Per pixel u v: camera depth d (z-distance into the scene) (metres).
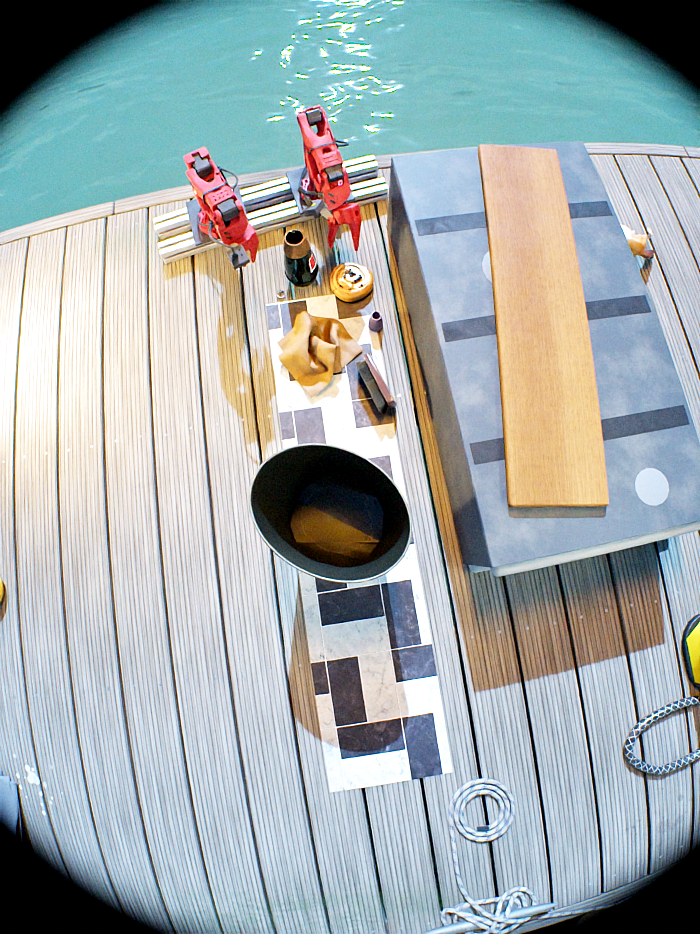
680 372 1.044
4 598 0.945
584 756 0.877
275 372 1.044
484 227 0.874
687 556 0.957
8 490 0.994
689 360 1.051
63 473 1.001
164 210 1.140
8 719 0.890
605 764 0.872
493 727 0.892
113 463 1.005
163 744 0.887
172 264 1.106
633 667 0.912
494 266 0.837
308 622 0.935
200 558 0.963
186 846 0.843
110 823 0.849
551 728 0.890
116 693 0.906
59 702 0.901
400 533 0.732
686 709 0.895
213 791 0.868
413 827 0.854
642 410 0.798
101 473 1.000
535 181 0.877
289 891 0.825
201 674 0.916
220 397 1.034
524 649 0.923
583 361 0.797
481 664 0.918
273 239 1.117
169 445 1.013
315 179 0.979
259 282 1.093
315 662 0.919
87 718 0.895
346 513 0.887
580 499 0.749
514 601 0.943
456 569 0.956
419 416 1.023
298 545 0.839
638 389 0.806
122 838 0.842
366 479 0.819
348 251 1.108
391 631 0.931
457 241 0.867
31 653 0.921
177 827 0.851
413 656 0.921
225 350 1.057
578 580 0.950
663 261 1.106
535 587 0.948
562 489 0.752
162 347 1.060
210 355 1.055
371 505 0.873
